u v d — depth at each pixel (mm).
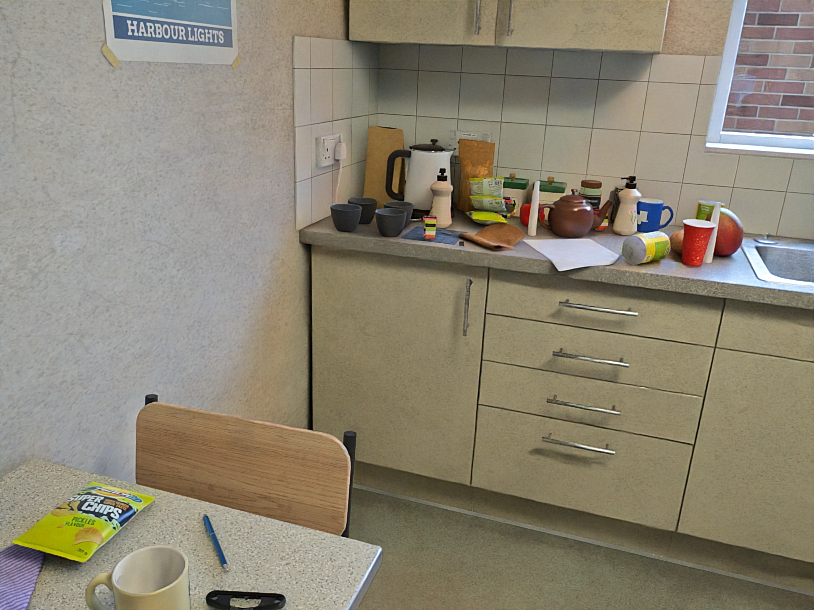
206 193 1529
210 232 1565
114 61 1207
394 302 2007
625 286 1784
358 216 1965
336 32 2039
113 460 1361
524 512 2171
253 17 1607
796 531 1848
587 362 1881
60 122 1117
